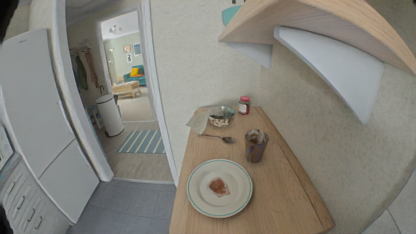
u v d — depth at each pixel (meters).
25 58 0.336
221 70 0.864
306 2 0.051
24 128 0.403
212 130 0.662
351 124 0.235
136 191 1.306
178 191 0.380
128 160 1.708
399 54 0.052
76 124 0.976
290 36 0.128
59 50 0.648
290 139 0.534
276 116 0.667
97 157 1.208
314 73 0.362
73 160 0.942
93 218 0.937
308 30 0.121
